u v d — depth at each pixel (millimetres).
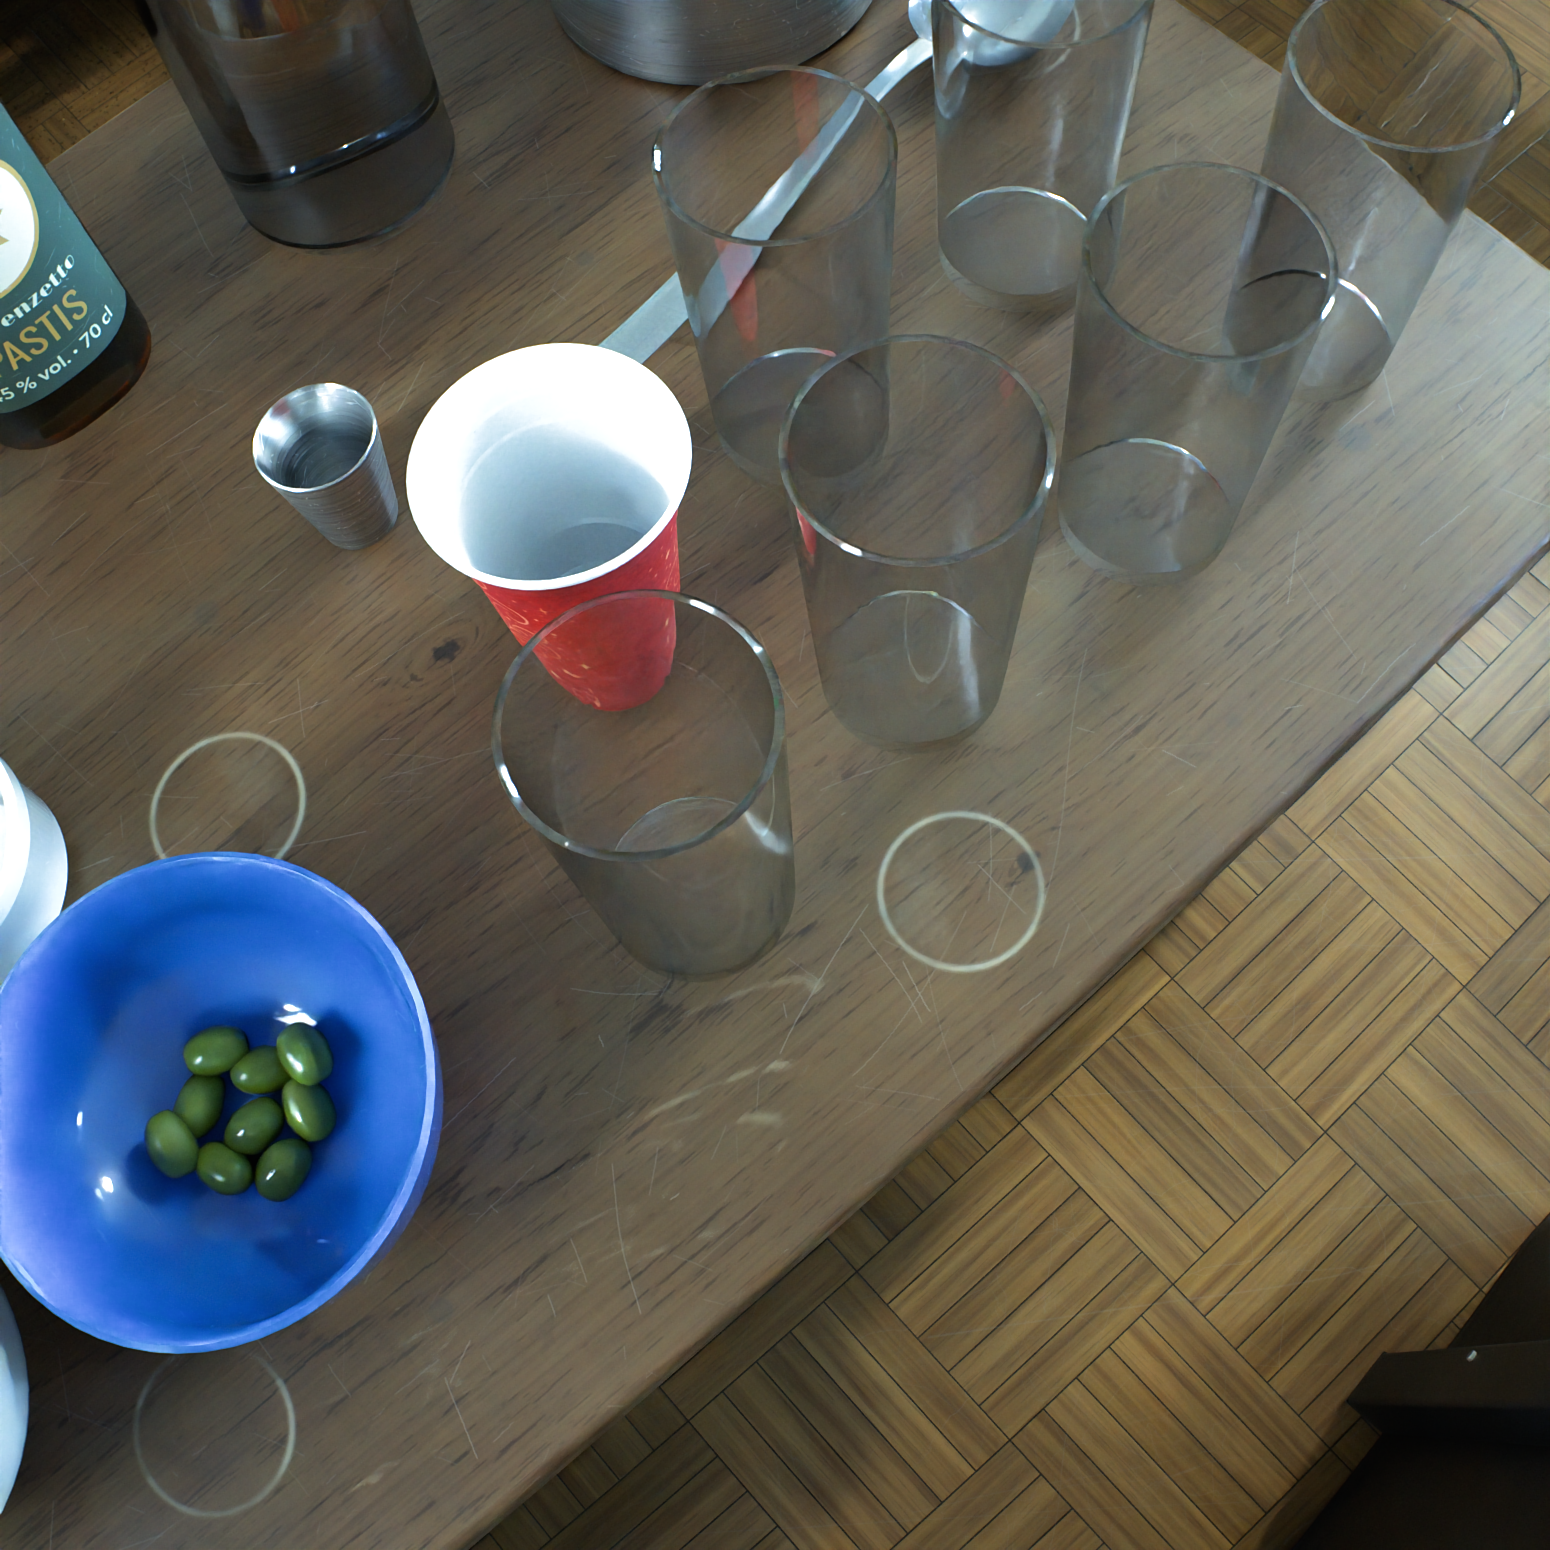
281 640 543
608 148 614
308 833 516
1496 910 882
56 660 547
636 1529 796
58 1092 455
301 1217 460
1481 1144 835
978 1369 814
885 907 494
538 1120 477
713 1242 461
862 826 504
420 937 501
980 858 497
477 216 606
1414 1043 858
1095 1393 805
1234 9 1143
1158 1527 778
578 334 581
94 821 524
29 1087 445
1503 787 908
